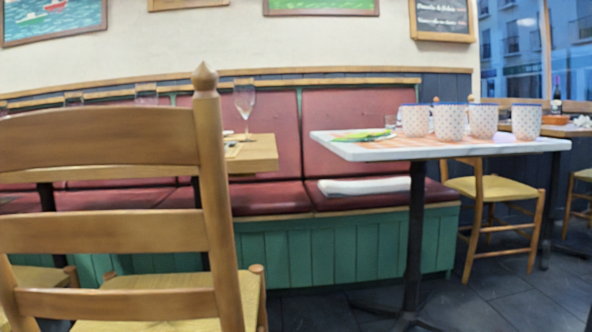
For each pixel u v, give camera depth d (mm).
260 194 1435
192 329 552
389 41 1707
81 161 293
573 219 1947
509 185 1434
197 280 722
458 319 1122
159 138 310
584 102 1973
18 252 318
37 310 347
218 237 349
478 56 1754
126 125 299
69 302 344
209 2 1585
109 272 742
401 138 902
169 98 1623
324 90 1672
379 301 1313
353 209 1304
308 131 1672
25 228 312
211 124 315
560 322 974
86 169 607
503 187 1438
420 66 1714
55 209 959
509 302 1169
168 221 339
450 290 1335
